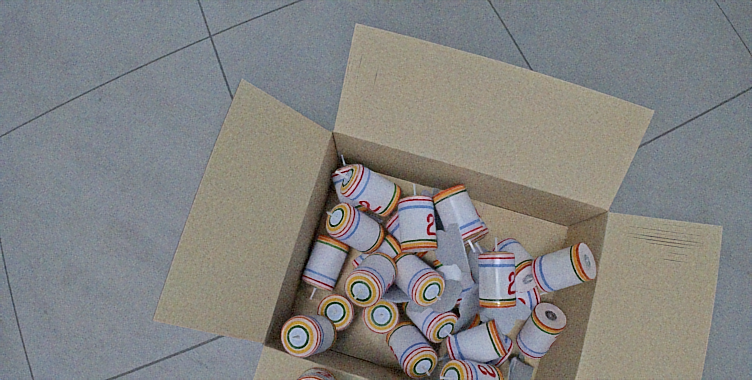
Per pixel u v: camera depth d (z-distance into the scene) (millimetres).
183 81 616
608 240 444
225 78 616
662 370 373
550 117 427
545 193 465
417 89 442
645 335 392
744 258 544
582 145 431
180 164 585
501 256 465
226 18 642
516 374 481
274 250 432
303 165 454
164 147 591
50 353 520
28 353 519
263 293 424
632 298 411
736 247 548
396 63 435
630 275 420
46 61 631
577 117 421
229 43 631
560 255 446
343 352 522
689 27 638
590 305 433
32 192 576
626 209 565
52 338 525
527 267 480
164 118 602
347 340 526
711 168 578
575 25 636
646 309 401
